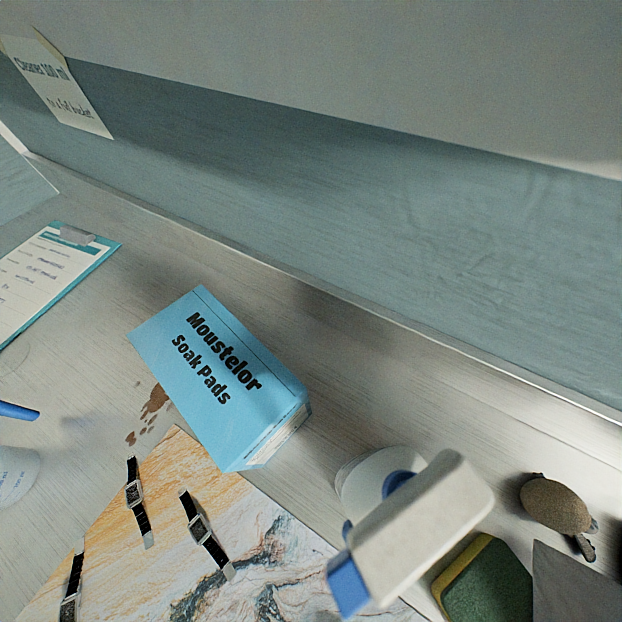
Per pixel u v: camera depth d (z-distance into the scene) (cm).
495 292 23.4
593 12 10.5
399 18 13.5
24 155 58.3
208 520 30.3
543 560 25.7
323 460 33.4
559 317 22.0
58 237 57.2
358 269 31.0
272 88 19.7
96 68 27.8
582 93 12.3
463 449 33.6
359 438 34.6
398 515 11.0
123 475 33.2
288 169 24.9
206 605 26.6
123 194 48.9
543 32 11.5
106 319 46.0
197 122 26.3
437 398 37.1
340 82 17.1
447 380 36.9
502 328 26.3
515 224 18.2
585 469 32.0
